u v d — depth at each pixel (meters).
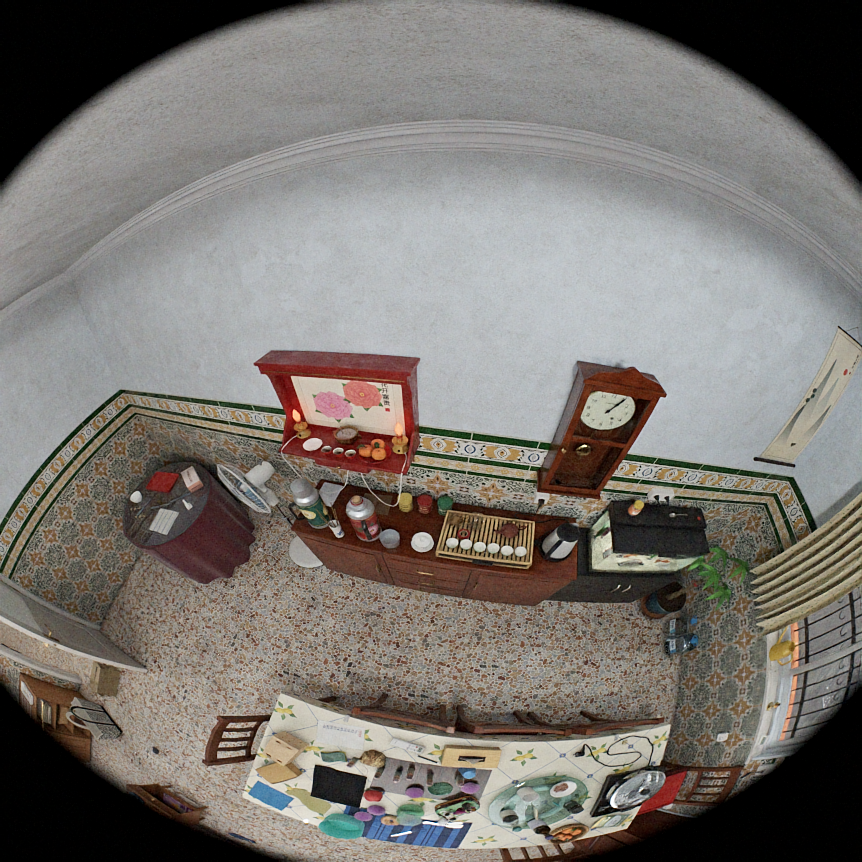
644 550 1.210
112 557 1.681
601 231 0.646
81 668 0.769
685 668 1.227
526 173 0.569
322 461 1.385
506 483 1.540
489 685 1.464
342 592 2.037
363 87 0.218
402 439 1.339
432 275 0.876
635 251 0.656
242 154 0.461
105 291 1.067
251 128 0.302
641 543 1.242
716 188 0.373
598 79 0.117
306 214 0.760
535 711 1.261
